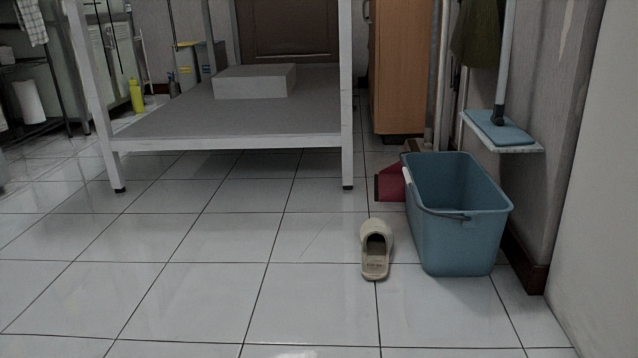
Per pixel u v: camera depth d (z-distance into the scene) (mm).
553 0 872
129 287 1112
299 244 1261
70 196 1668
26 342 936
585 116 797
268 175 1765
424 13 1770
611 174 715
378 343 892
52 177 1868
